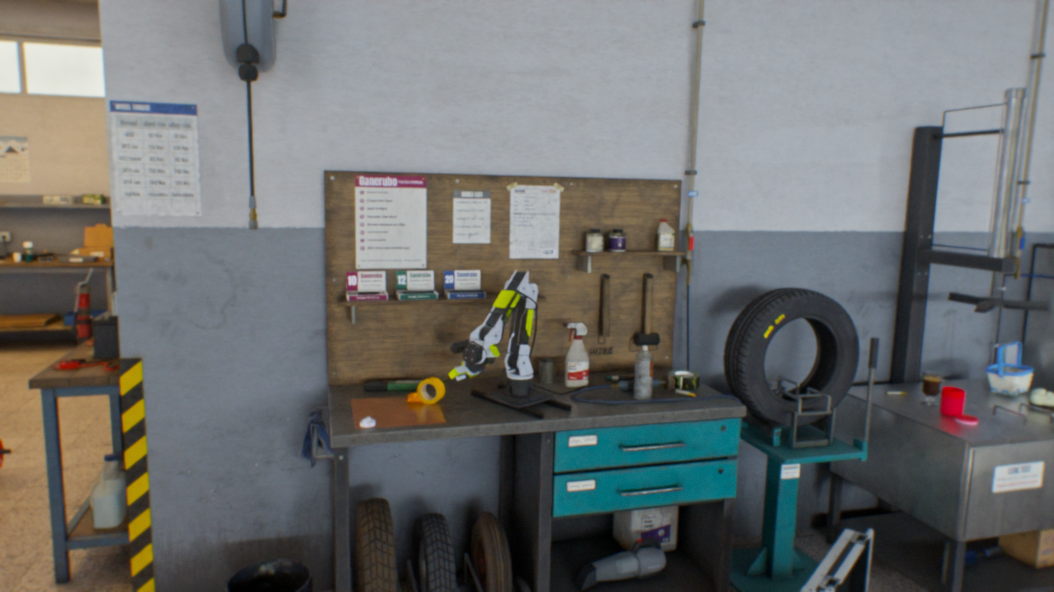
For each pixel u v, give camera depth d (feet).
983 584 9.671
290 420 9.309
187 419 8.957
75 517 10.458
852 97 10.949
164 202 8.530
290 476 9.412
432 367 9.631
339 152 9.002
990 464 8.998
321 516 9.603
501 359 9.885
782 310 9.500
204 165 8.598
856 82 10.931
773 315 9.479
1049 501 9.381
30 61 23.594
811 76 10.701
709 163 10.442
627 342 10.380
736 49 10.301
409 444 9.797
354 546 9.789
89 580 9.893
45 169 23.706
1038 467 9.233
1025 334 12.510
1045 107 12.011
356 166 9.083
